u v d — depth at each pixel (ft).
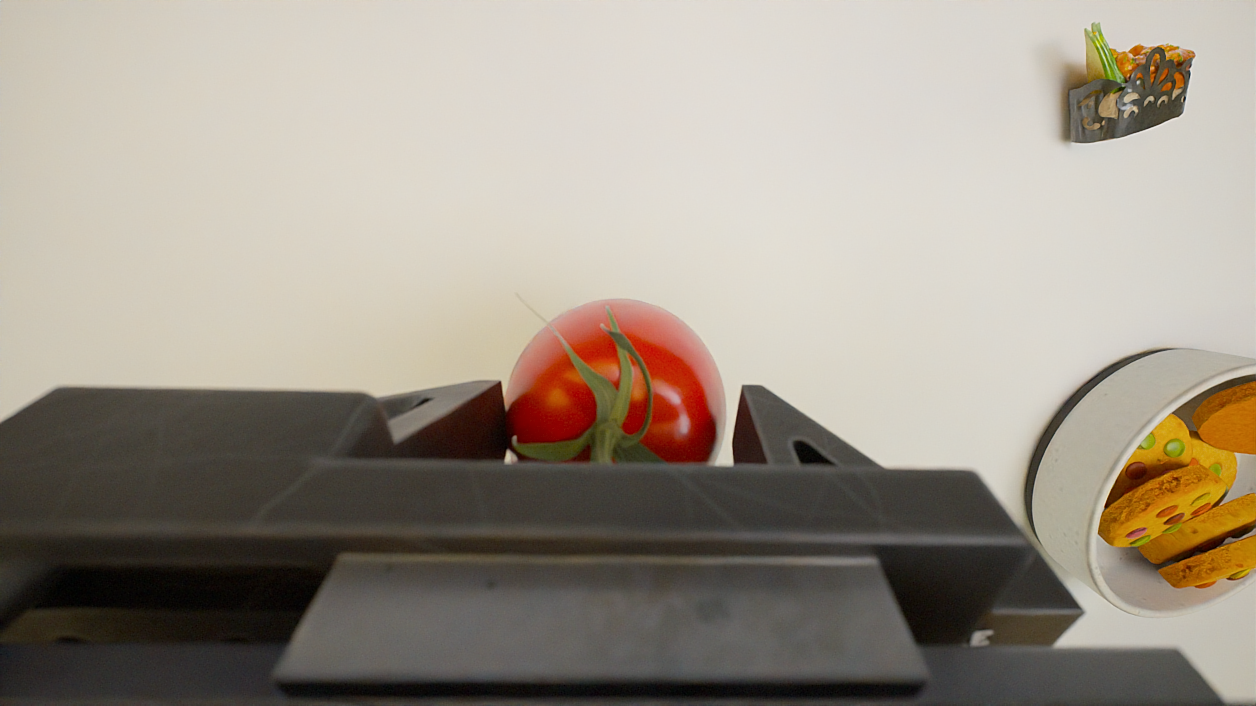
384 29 0.770
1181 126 1.025
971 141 0.964
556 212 0.882
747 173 0.915
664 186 0.899
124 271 0.804
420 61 0.789
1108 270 1.092
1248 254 1.138
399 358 0.909
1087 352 1.143
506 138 0.838
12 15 0.699
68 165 0.755
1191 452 1.117
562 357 0.295
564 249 0.901
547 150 0.852
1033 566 0.199
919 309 1.046
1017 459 1.197
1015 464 1.201
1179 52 0.867
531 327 0.931
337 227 0.835
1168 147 1.033
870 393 1.084
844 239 0.979
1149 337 1.159
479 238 0.874
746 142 0.900
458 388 0.271
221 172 0.788
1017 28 0.919
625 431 0.297
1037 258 1.057
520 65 0.812
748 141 0.900
